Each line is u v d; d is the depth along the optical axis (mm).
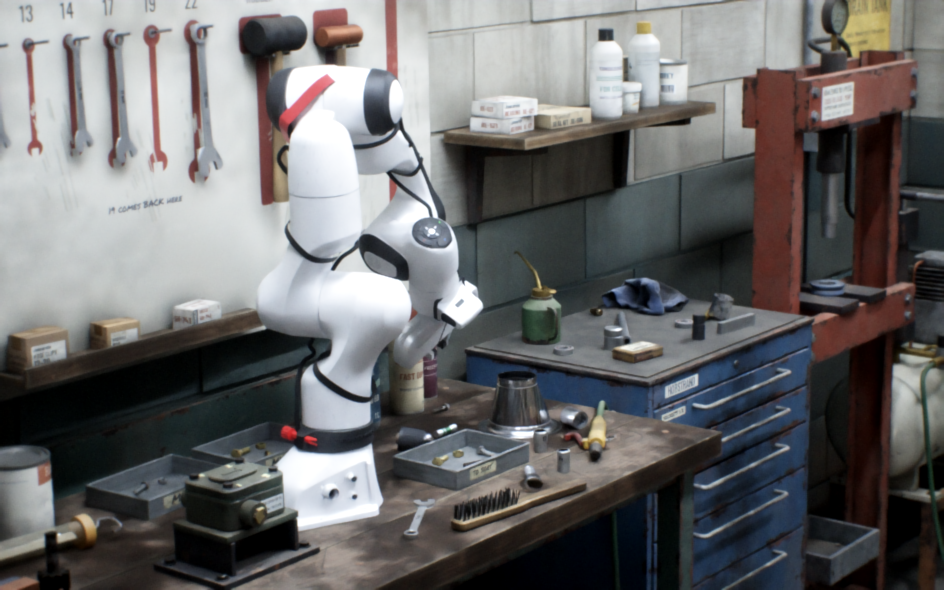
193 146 3196
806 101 4175
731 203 4727
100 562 2797
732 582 3967
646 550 3684
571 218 4180
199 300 3222
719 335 3941
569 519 3052
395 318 2913
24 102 2903
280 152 2940
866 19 5169
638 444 3344
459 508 2910
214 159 3197
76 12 2961
